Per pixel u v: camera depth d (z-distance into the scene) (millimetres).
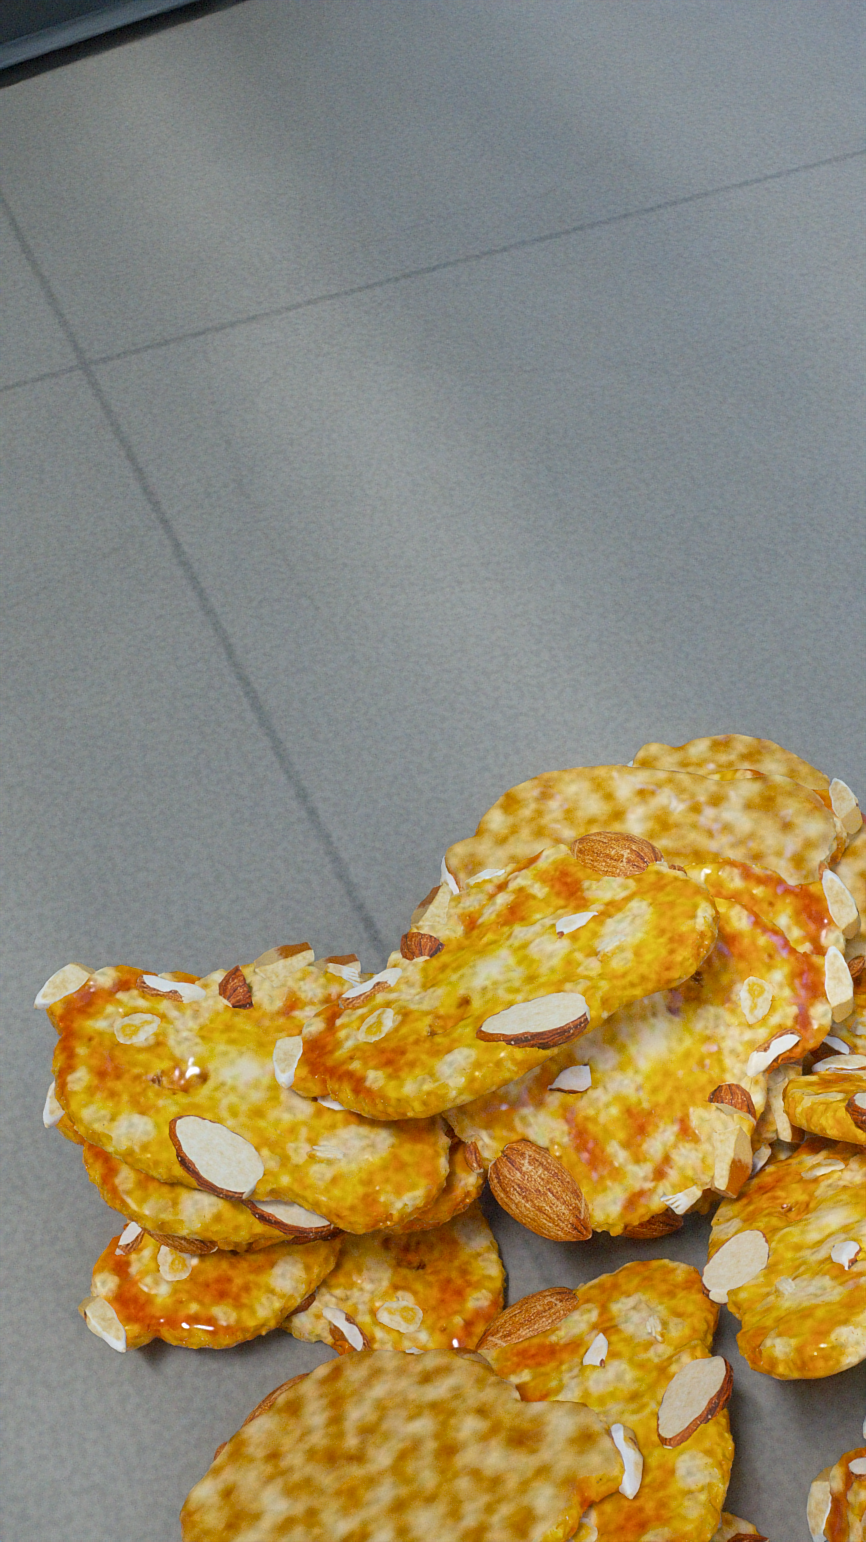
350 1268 399
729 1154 373
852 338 615
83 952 464
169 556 557
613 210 669
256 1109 370
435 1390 360
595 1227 366
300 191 685
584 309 631
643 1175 369
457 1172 374
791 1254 348
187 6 781
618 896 373
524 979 363
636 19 760
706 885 400
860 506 561
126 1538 369
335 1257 394
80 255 663
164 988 386
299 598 544
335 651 529
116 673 526
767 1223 364
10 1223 416
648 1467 337
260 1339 396
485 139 704
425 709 513
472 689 518
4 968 461
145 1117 367
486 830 441
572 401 599
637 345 617
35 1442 383
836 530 555
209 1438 382
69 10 749
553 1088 371
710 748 471
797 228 658
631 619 533
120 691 522
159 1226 366
